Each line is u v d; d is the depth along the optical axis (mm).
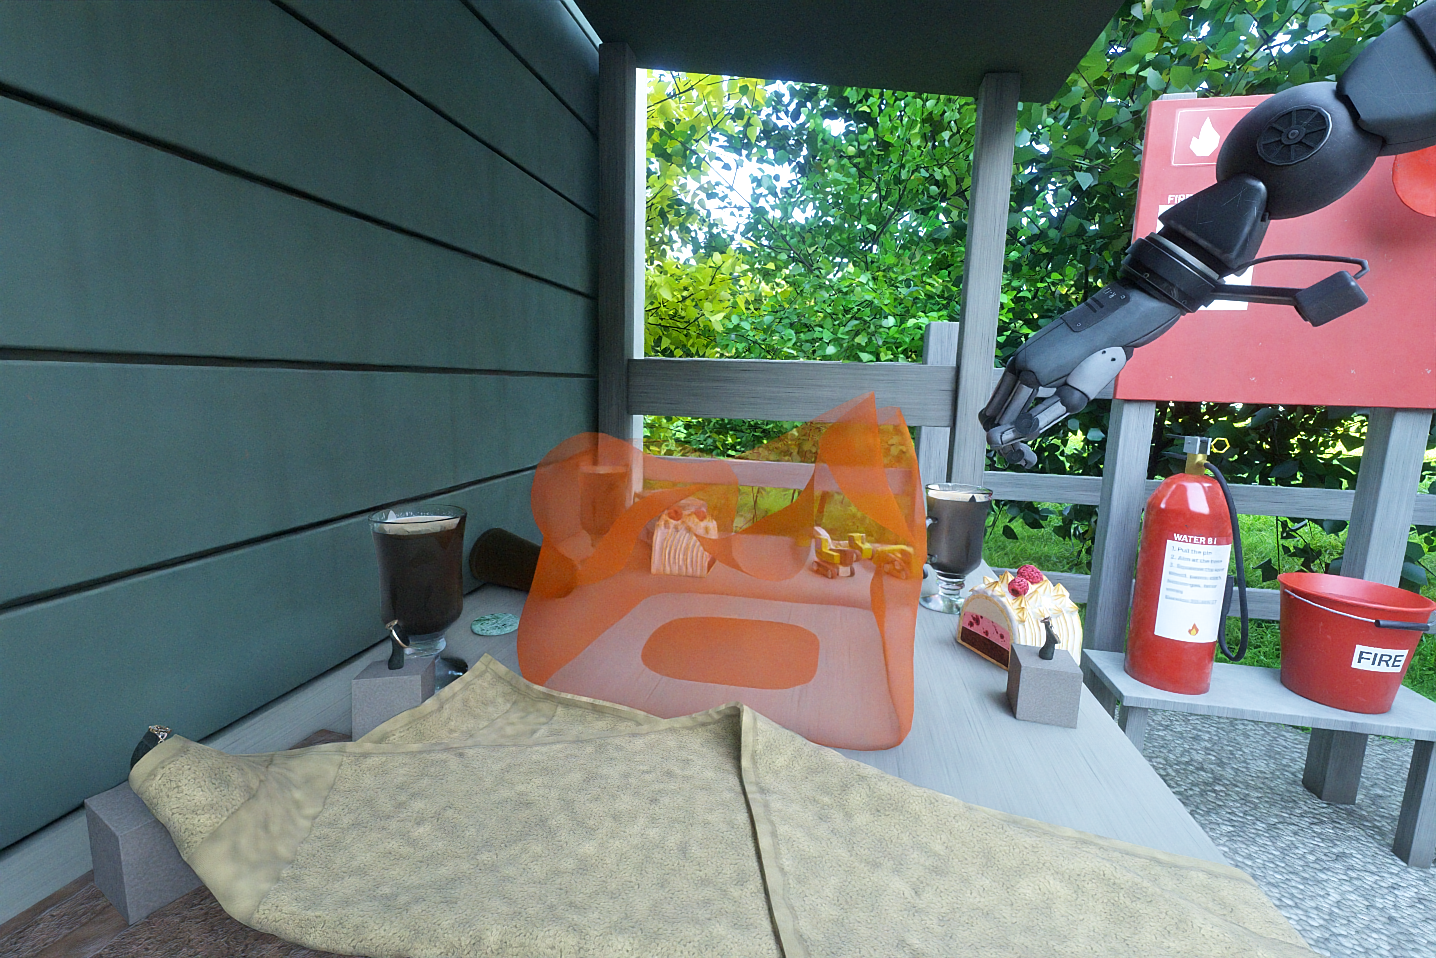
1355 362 1338
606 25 966
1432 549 2700
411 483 650
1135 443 1462
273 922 271
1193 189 1353
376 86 572
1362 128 344
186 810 284
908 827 349
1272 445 2231
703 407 1081
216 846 281
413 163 626
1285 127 359
